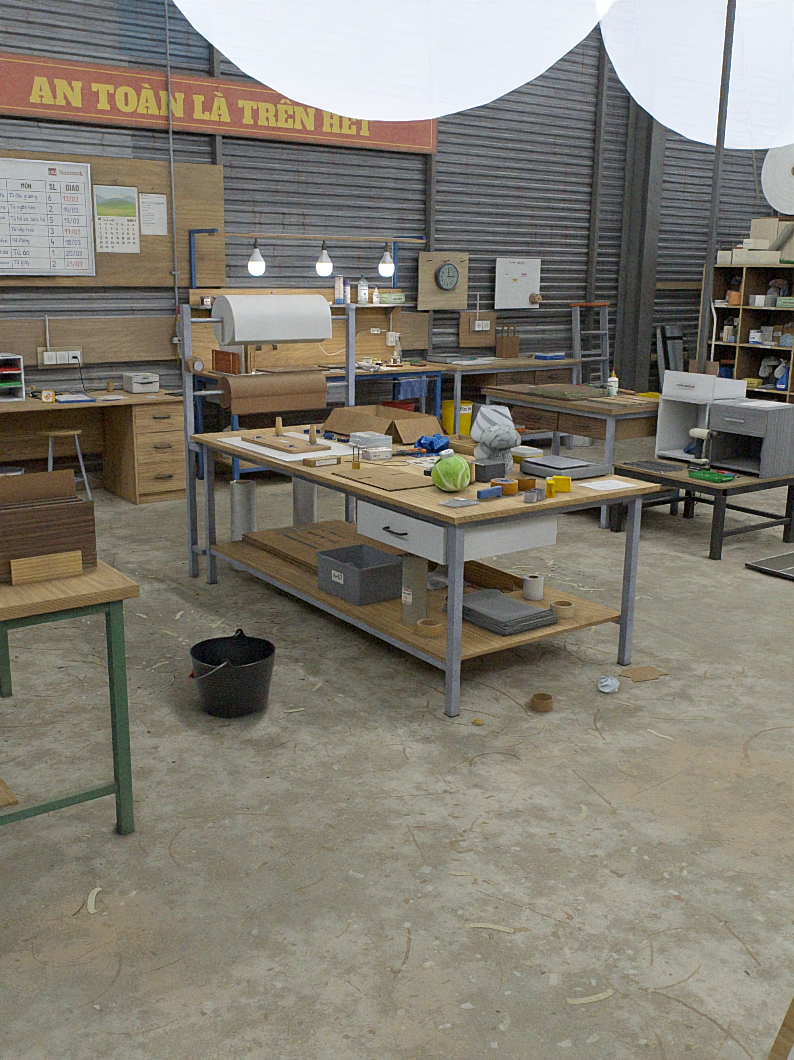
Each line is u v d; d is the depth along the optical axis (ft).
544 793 11.231
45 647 15.284
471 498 13.280
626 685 14.187
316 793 11.163
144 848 10.066
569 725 12.916
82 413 25.037
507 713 13.240
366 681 14.198
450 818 10.694
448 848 10.141
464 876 9.678
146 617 16.631
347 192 28.783
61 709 13.171
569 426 23.353
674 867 9.872
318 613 16.951
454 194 30.991
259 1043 7.564
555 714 13.230
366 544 17.894
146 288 26.081
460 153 30.740
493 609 14.483
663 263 36.751
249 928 8.874
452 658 12.909
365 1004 7.980
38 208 23.801
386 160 29.390
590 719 13.097
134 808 10.803
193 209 25.989
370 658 15.034
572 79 32.629
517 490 13.493
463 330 31.796
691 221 37.151
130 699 13.503
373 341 29.697
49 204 23.923
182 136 25.768
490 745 12.344
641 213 34.460
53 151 24.063
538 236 33.212
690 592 18.338
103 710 13.159
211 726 12.747
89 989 8.101
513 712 13.272
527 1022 7.813
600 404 22.764
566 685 14.158
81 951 8.547
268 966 8.397
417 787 11.322
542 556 20.505
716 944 8.750
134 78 24.500
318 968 8.381
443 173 30.606
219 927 8.882
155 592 17.916
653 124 33.251
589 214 34.300
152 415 24.135
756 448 22.230
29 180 23.566
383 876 9.659
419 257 30.145
